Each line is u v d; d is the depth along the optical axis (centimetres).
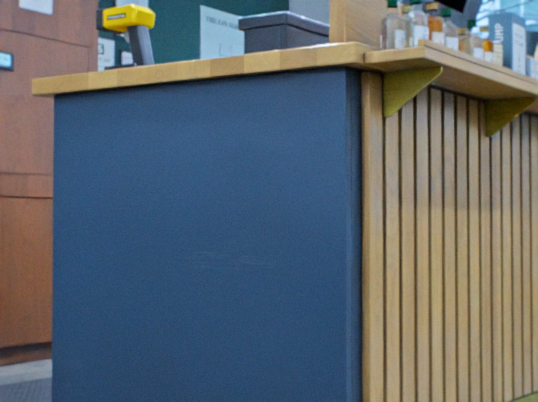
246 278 169.9
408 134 174.8
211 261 174.0
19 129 349.5
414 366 176.7
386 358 166.8
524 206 221.5
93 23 381.3
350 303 160.4
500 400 207.7
